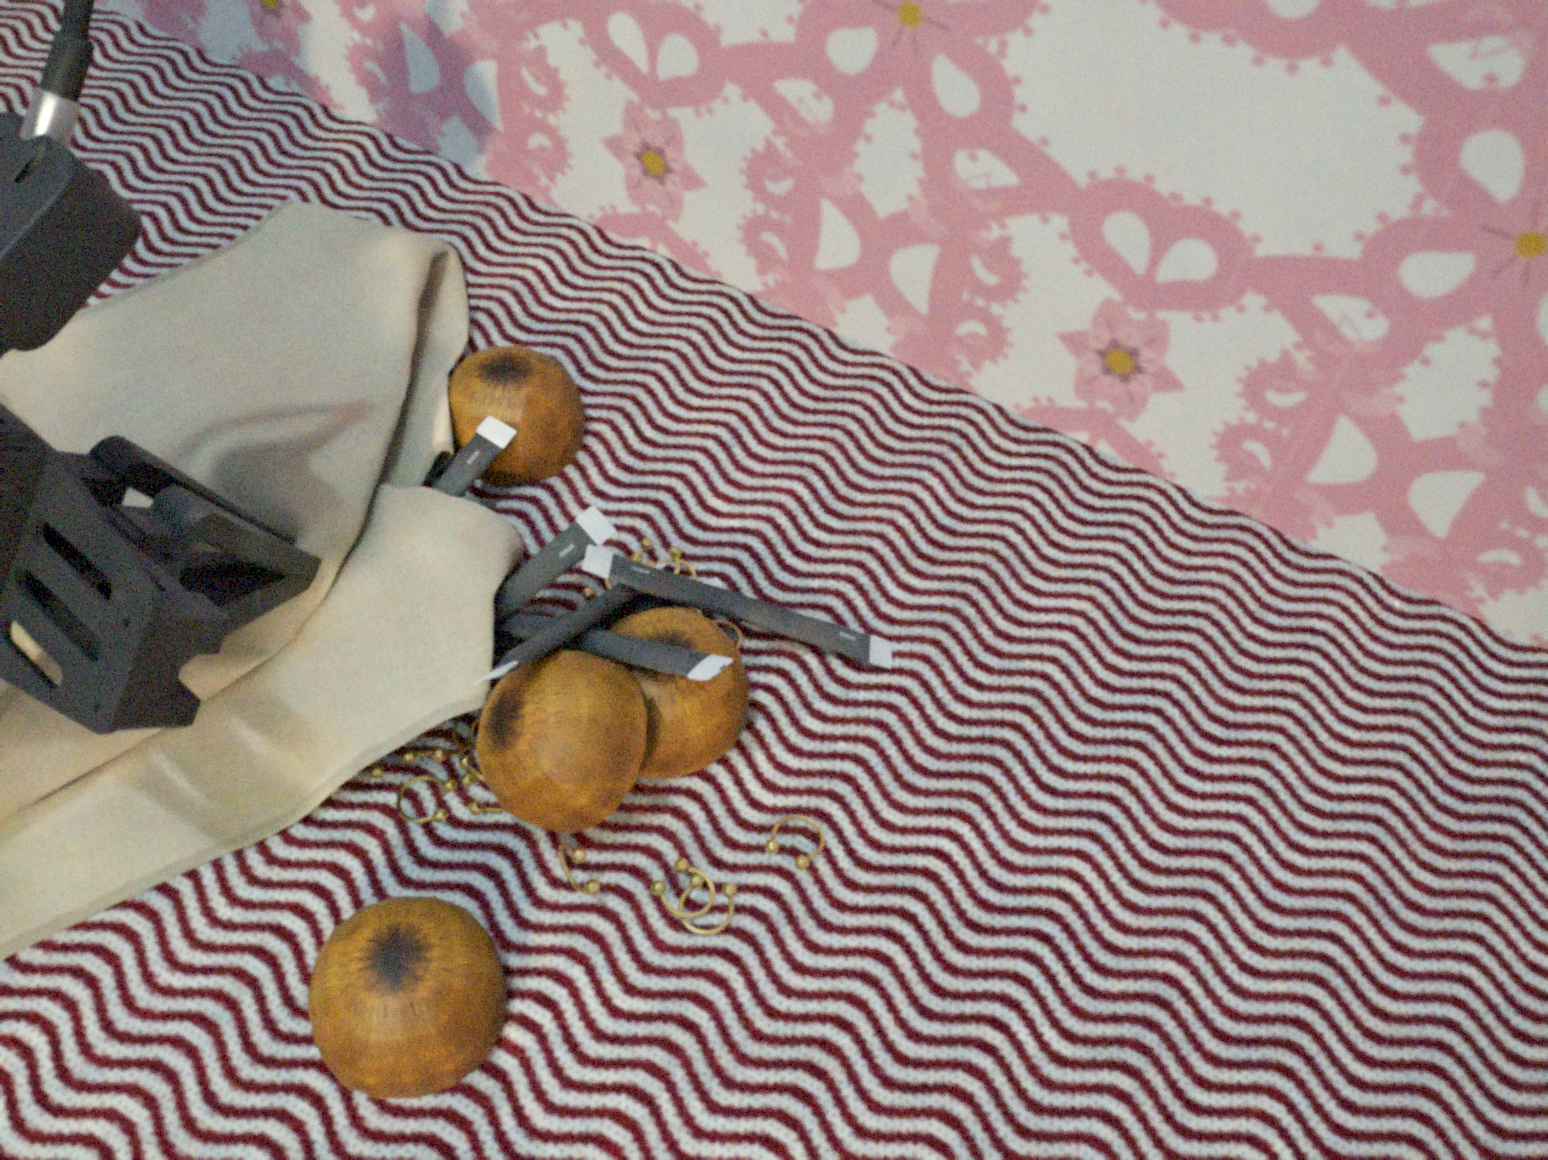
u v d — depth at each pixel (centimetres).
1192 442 54.6
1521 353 45.3
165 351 56.1
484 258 62.3
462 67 61.6
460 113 63.6
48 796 45.6
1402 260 45.3
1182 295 50.4
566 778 42.6
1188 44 44.2
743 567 52.8
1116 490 56.1
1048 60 47.0
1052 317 54.1
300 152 65.9
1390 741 49.7
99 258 36.4
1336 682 51.1
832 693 49.7
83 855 44.5
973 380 58.4
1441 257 44.5
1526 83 39.9
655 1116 40.8
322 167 65.4
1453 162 42.4
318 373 55.6
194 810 45.6
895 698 49.7
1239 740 49.4
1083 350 54.4
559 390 54.0
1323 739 49.6
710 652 46.4
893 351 59.6
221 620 38.1
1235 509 55.8
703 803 46.8
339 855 45.1
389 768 47.0
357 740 45.4
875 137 52.7
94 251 36.2
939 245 54.6
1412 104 41.9
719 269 61.7
